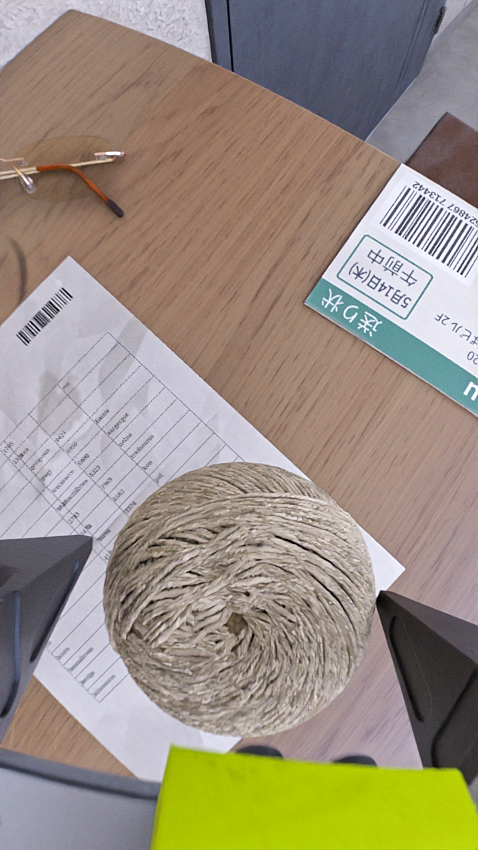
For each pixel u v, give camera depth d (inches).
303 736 7.57
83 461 8.30
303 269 8.57
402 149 44.64
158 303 8.62
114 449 8.30
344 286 8.40
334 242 8.61
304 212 8.71
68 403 8.44
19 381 8.53
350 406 8.23
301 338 8.42
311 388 8.30
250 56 18.01
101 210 8.92
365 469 8.08
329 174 8.79
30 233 8.94
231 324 8.51
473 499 7.93
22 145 9.23
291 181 8.81
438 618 4.12
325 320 8.44
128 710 7.73
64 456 8.32
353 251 8.47
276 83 21.54
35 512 8.22
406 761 7.42
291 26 18.84
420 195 8.56
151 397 8.38
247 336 8.47
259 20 16.61
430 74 45.73
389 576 7.81
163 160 9.00
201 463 8.19
